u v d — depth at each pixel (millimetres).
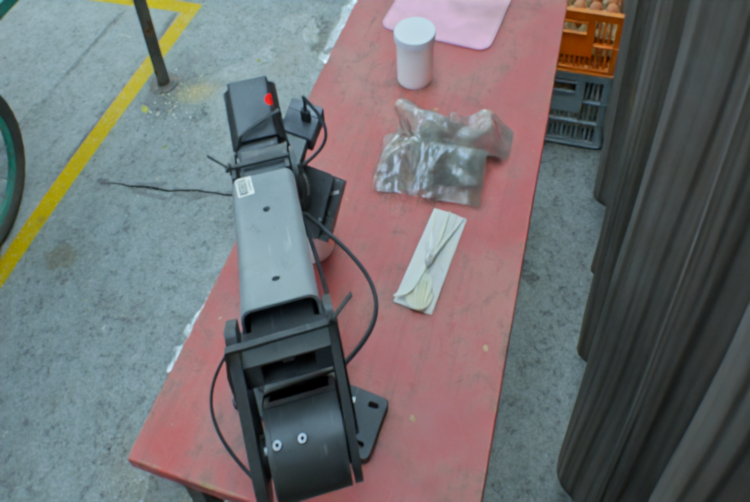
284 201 577
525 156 1061
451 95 1161
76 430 1647
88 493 1546
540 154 1062
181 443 798
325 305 454
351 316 895
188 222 2051
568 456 1297
